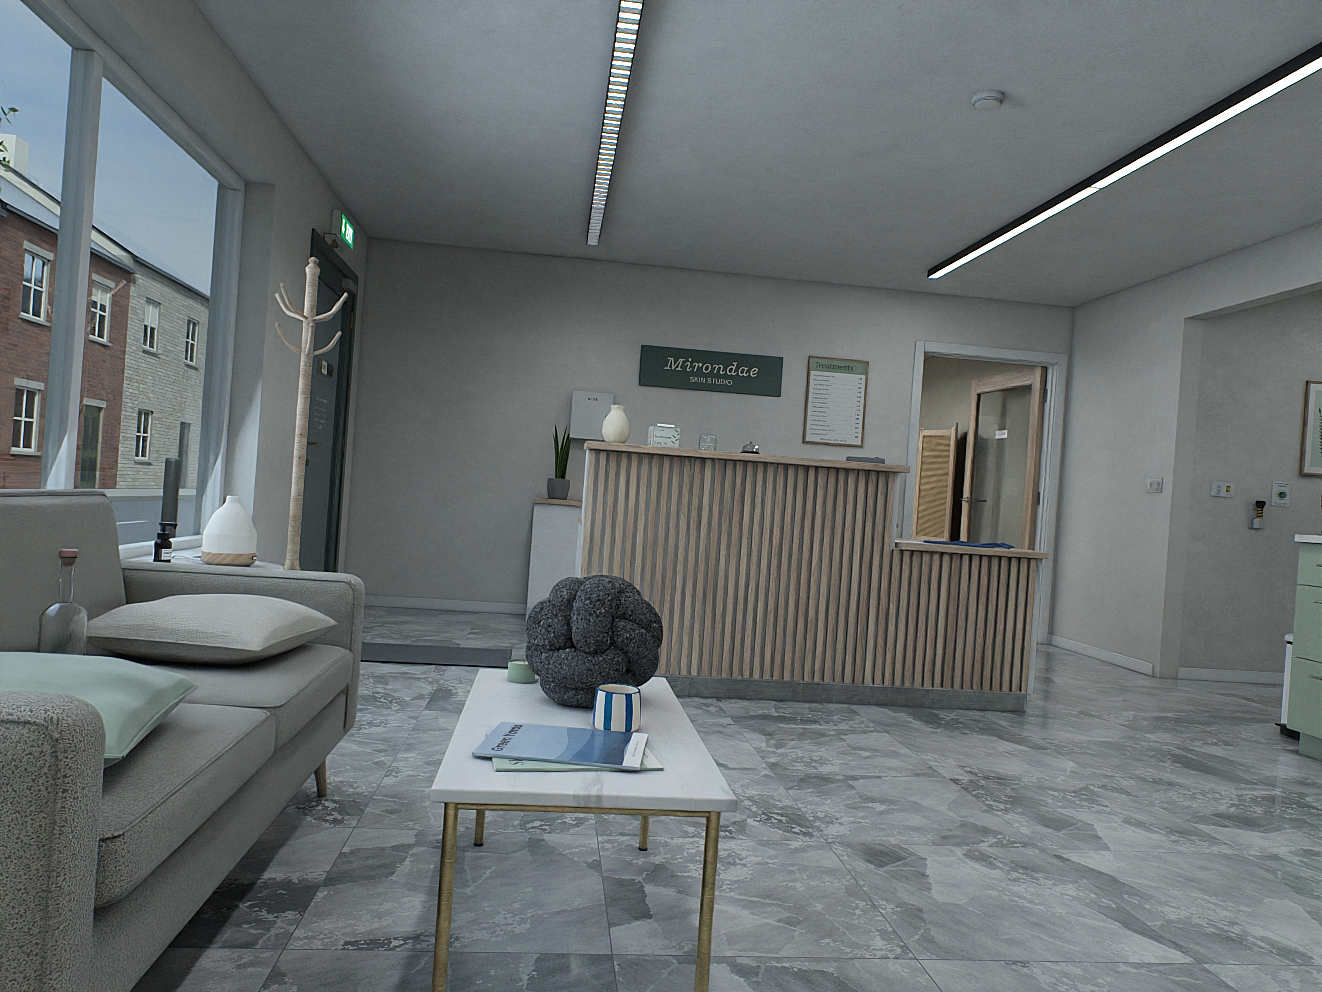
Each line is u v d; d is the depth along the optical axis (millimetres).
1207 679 5492
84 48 2769
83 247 2791
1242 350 5511
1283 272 4735
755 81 3447
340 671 2240
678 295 6345
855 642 4088
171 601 2053
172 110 3335
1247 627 5531
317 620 2238
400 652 4533
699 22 3049
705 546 3989
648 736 1719
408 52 3413
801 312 6441
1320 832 2767
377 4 3081
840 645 4058
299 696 1884
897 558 4083
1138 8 2784
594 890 2007
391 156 4535
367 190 5104
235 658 1940
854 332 6484
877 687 4132
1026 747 3553
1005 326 6605
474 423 6201
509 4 3021
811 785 2873
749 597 4012
